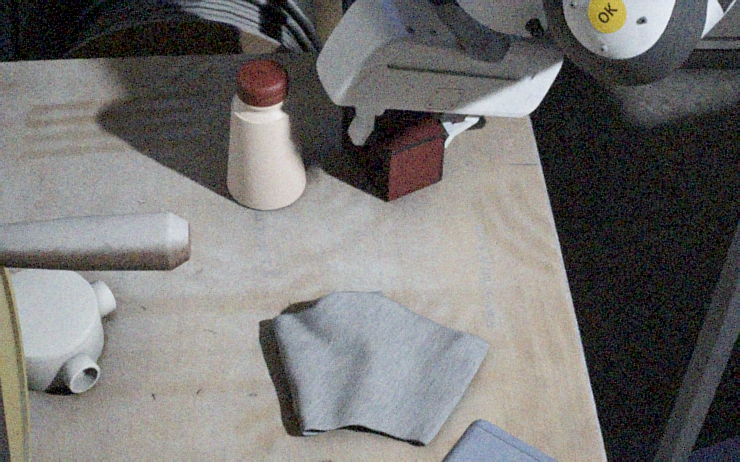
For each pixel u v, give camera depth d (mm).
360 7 830
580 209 2150
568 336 856
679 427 1448
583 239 2100
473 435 681
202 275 885
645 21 675
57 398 805
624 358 1923
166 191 943
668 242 2101
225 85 1033
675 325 1972
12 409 635
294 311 864
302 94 1027
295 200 940
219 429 793
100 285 839
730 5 774
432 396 810
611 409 1854
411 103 884
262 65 878
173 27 1300
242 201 930
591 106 2344
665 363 1917
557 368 836
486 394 819
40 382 800
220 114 1007
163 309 862
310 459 780
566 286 890
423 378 822
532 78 927
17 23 1500
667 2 673
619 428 1830
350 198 944
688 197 2179
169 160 967
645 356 1926
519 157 981
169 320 855
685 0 673
